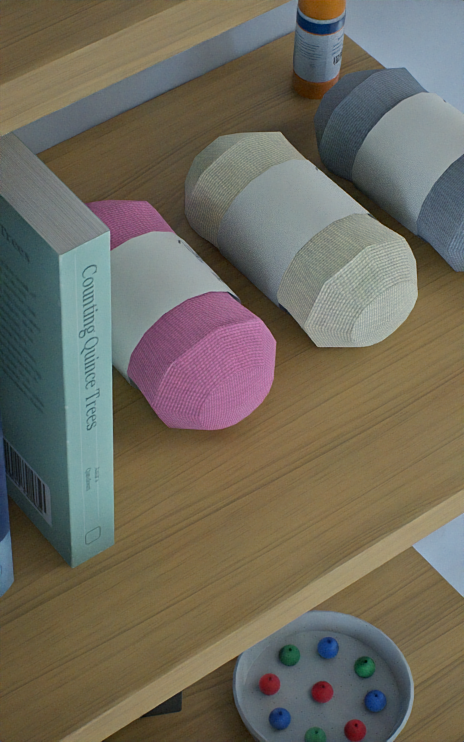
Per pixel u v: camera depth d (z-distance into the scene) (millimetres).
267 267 982
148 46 670
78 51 651
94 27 657
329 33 1081
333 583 920
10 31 654
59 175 1071
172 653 881
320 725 1269
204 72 1130
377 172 1027
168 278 947
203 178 1005
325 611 1308
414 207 1016
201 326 928
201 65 1125
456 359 996
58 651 880
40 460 878
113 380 980
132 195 1063
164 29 669
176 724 1272
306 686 1287
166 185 1069
